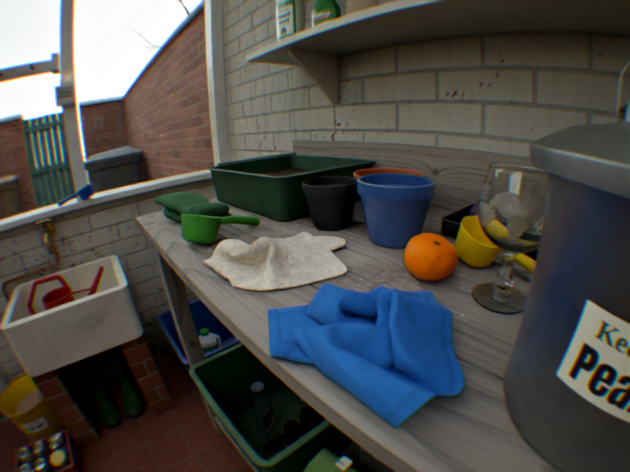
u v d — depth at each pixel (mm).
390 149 720
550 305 136
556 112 436
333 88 819
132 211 1172
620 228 87
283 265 402
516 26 412
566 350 119
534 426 137
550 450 122
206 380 863
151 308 1325
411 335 232
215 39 1210
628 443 81
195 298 1482
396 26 517
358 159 781
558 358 125
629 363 83
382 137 770
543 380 135
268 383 1039
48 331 703
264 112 1134
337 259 424
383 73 704
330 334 230
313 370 235
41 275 938
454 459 146
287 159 963
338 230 552
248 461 793
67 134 913
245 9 1044
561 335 124
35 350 675
